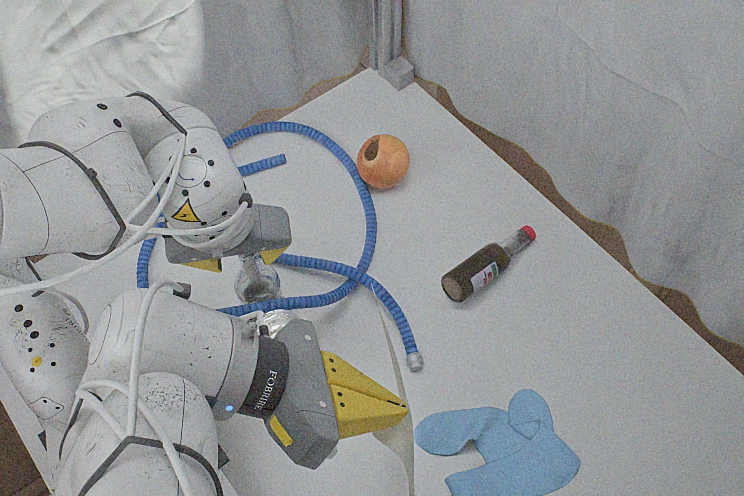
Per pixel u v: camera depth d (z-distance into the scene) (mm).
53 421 699
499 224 1132
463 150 1209
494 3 1024
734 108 779
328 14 1170
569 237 1118
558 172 1138
